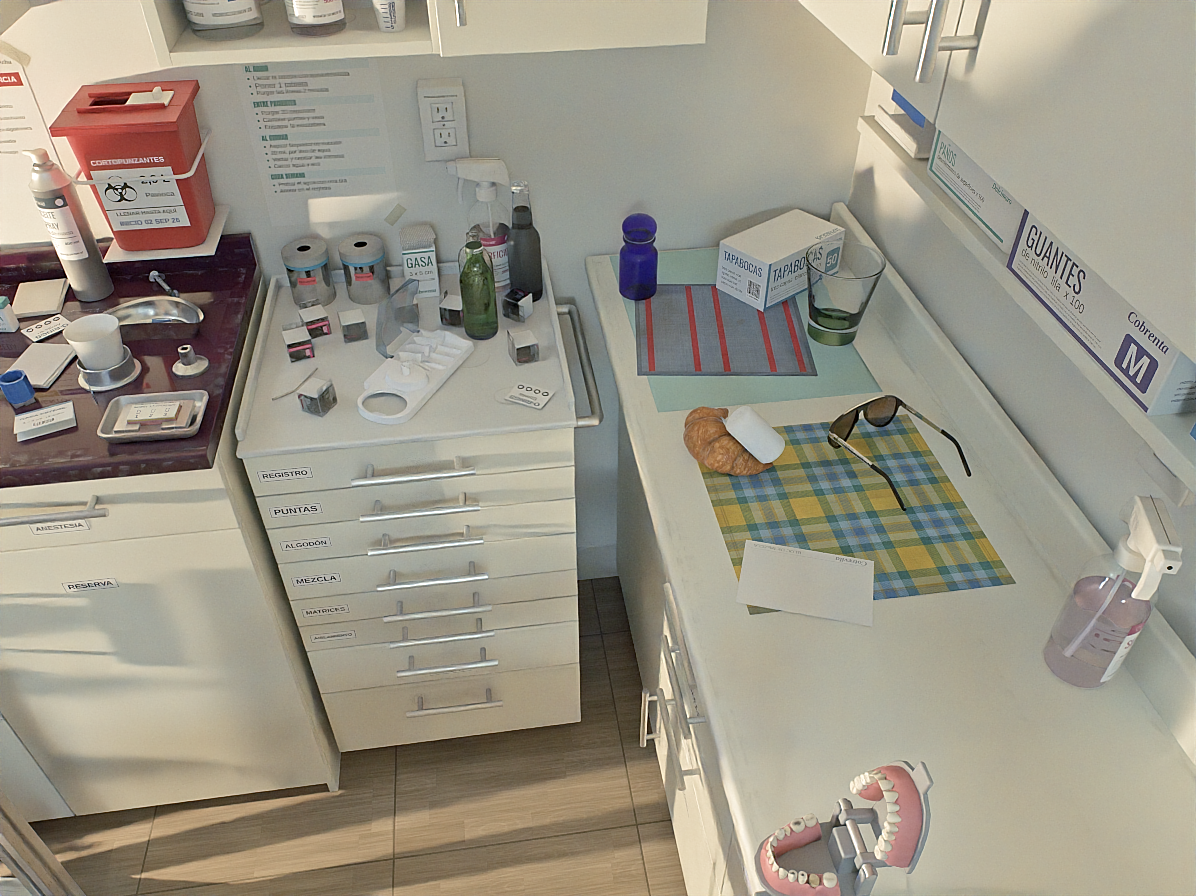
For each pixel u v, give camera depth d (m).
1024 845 0.829
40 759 1.572
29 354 1.335
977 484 1.190
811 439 1.257
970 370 1.260
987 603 1.041
